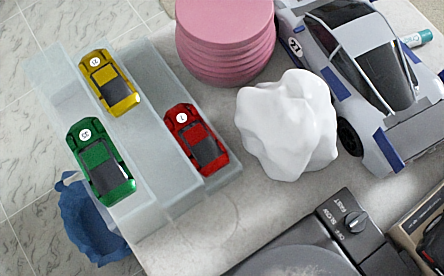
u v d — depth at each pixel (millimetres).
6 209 1568
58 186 1357
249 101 350
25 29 1874
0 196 1588
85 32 1847
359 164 399
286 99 335
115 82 359
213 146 369
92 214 1552
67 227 1335
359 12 389
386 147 334
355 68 372
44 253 1504
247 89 353
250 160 405
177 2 374
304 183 395
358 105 371
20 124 1697
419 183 390
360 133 365
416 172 394
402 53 375
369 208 384
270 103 345
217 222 385
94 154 302
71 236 1326
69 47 1822
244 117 356
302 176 397
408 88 372
